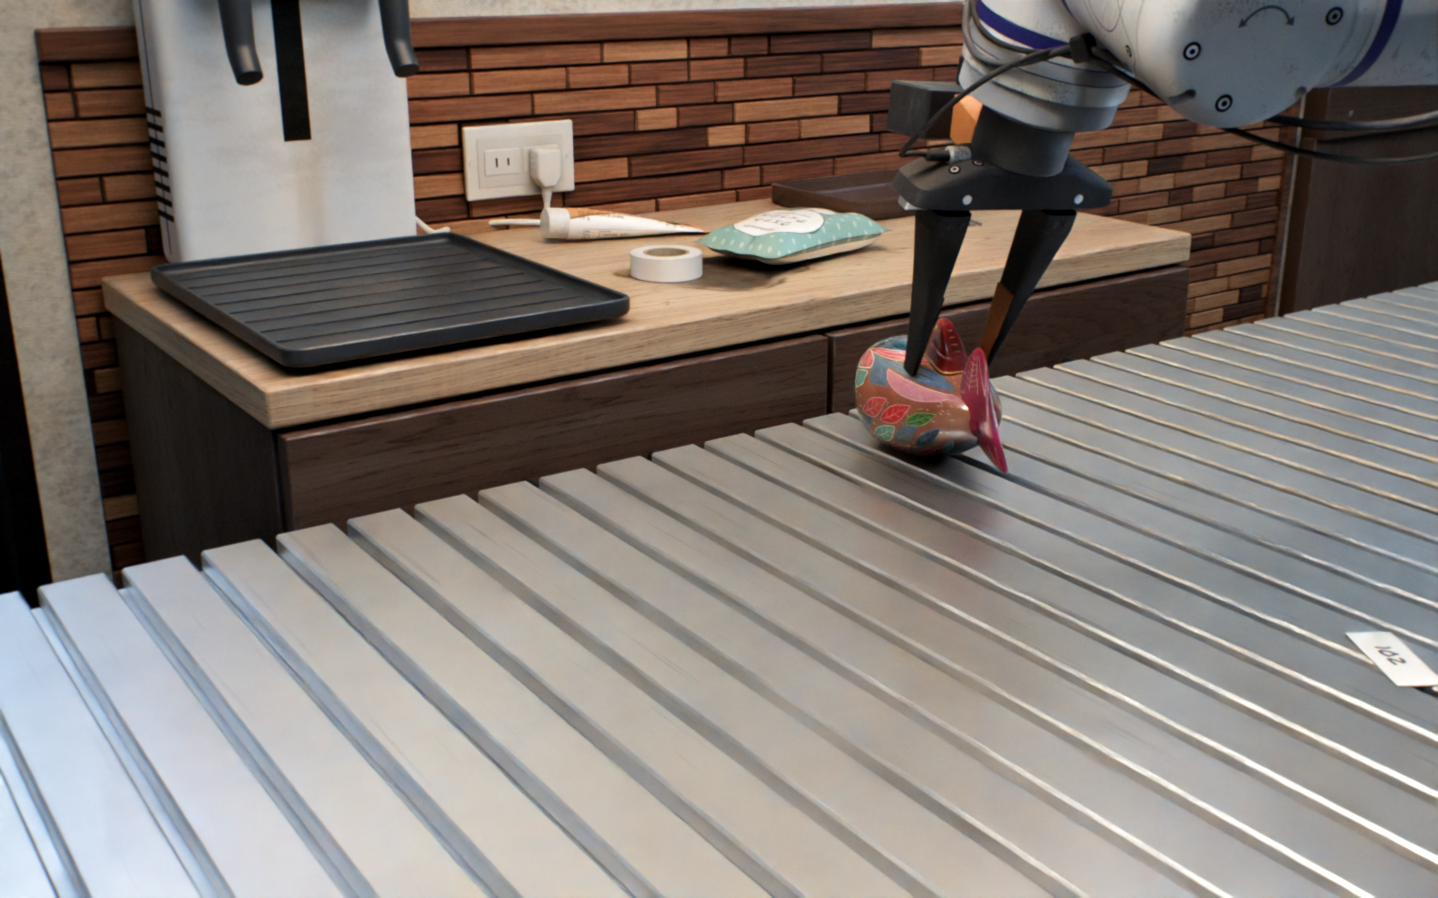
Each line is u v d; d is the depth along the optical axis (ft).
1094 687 2.366
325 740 2.178
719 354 3.885
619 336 3.691
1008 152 2.909
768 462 3.322
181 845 1.997
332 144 4.241
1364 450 3.428
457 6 4.678
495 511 3.086
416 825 1.974
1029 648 2.477
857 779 2.088
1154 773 2.111
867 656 2.441
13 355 4.169
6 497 4.266
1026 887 1.858
